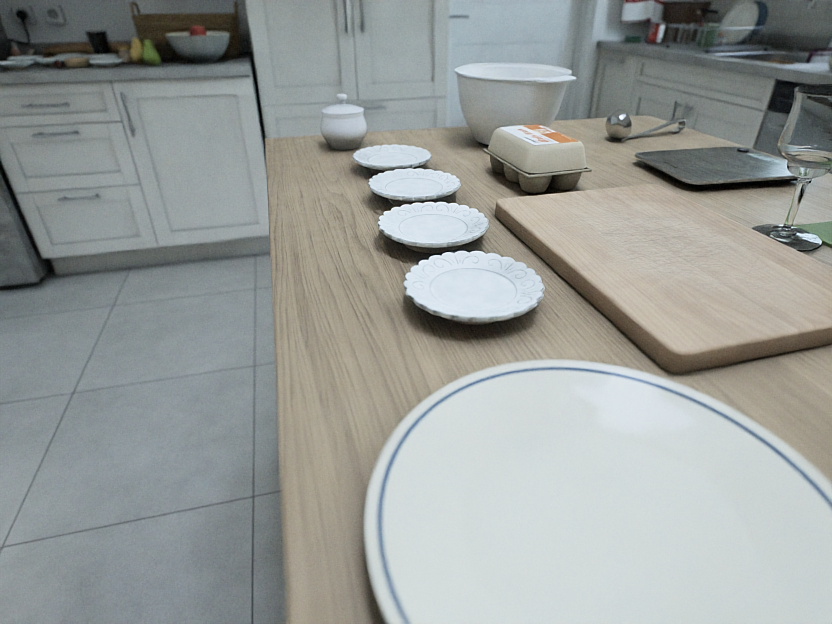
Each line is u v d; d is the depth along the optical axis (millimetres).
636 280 494
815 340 431
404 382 401
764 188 790
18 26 2410
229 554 1267
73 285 2425
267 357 1947
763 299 463
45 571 1230
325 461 333
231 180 2427
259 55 2293
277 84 2377
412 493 294
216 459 1524
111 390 1787
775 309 449
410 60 2467
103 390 1787
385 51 2420
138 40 2177
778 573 260
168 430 1624
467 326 467
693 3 2836
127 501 1399
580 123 1177
